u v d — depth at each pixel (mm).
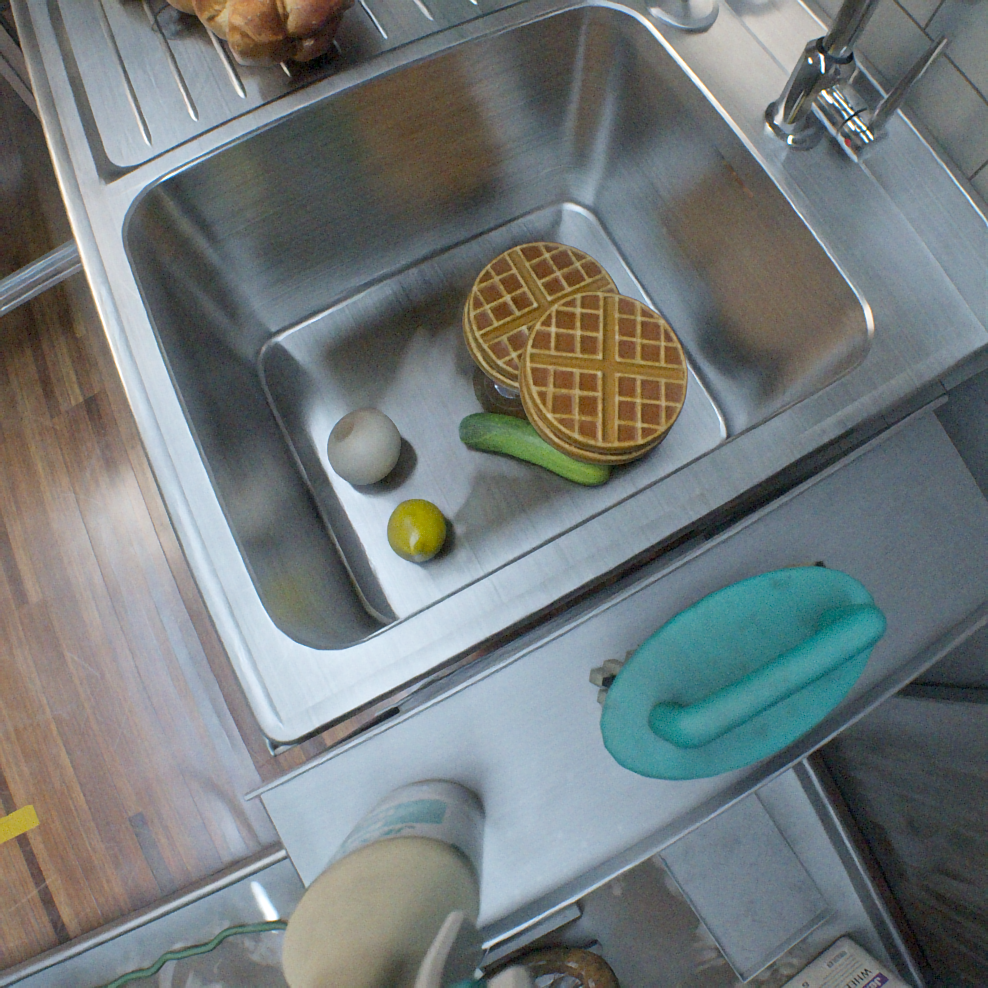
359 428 651
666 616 368
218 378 564
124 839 1172
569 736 353
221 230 565
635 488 716
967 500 384
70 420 1363
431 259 773
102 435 1356
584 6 527
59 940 1120
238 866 1112
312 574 556
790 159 487
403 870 216
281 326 743
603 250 781
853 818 1187
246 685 394
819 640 271
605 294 683
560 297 726
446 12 527
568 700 357
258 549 447
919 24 388
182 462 427
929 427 395
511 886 335
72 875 1151
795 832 1156
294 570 508
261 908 1118
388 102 531
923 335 454
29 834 1166
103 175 481
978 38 355
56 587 1281
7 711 1221
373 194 627
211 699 1238
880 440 373
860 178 485
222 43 519
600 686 338
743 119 495
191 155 484
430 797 301
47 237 1471
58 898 1139
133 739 1216
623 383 663
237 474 485
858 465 388
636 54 554
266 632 403
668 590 371
